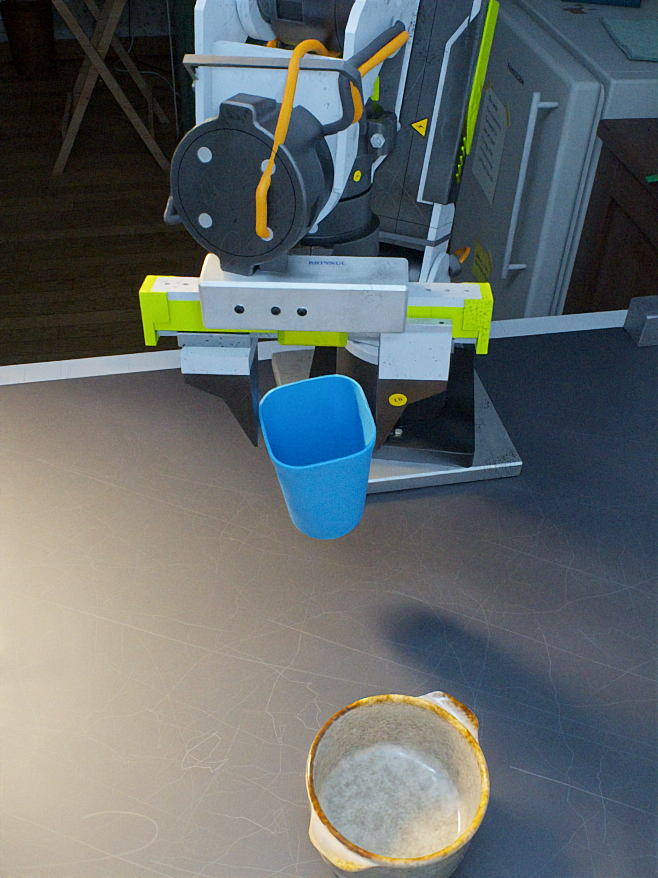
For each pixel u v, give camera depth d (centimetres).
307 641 59.8
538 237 153.2
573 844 49.9
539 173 150.0
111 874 48.0
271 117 35.0
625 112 138.2
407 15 39.5
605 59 141.5
